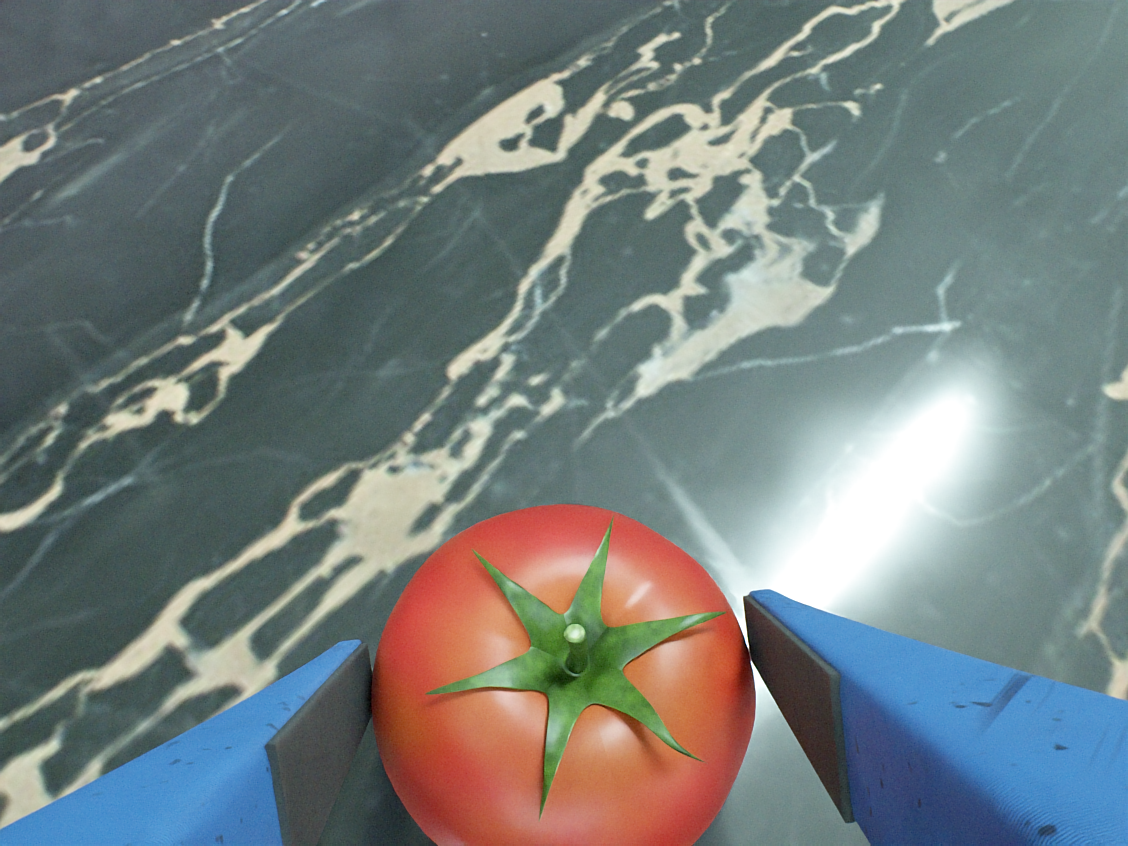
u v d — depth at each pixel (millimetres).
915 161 248
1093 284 227
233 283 220
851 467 199
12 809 159
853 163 247
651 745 126
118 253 223
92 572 182
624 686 129
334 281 221
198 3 274
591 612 134
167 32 267
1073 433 205
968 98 262
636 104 256
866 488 196
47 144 242
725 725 131
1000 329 219
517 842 123
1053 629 181
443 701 127
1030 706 80
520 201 236
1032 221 238
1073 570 188
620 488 195
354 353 210
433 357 210
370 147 244
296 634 176
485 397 205
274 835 99
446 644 131
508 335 214
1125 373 214
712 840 160
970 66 269
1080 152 252
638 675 130
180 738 103
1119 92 265
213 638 176
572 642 124
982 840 66
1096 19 283
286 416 201
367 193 236
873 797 92
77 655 173
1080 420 207
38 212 230
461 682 126
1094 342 218
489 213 233
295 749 107
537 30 271
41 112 248
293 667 173
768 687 136
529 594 132
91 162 239
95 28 267
